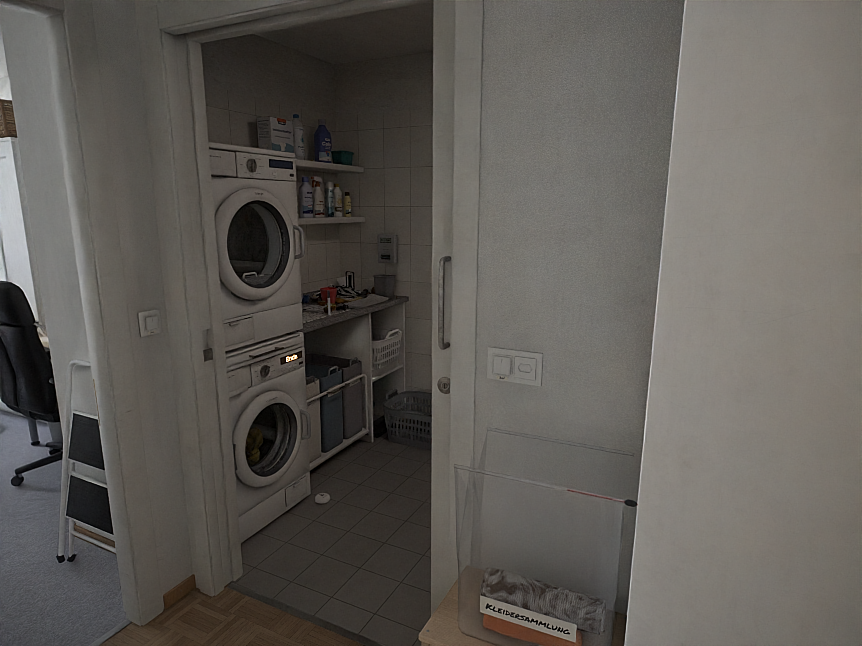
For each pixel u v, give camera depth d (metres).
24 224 3.409
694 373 0.654
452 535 1.576
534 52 1.234
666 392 0.673
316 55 3.463
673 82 1.124
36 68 2.031
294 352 2.649
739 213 0.602
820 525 0.625
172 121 1.778
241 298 2.322
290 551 2.436
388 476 3.118
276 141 3.040
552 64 1.222
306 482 2.847
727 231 0.610
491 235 1.362
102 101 1.679
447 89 1.394
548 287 1.323
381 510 2.768
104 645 1.911
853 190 0.554
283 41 3.172
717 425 0.654
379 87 3.561
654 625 0.737
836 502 0.613
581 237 1.265
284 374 2.609
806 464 0.619
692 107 0.603
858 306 0.570
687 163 0.615
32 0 1.484
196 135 1.867
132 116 1.780
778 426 0.625
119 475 1.874
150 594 2.013
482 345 1.431
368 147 3.682
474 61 1.288
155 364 1.948
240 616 2.049
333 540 2.517
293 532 2.578
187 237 1.873
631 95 1.163
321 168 3.347
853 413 0.590
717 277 0.624
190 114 1.849
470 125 1.321
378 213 3.744
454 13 1.349
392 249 3.682
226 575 2.214
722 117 0.592
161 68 1.736
